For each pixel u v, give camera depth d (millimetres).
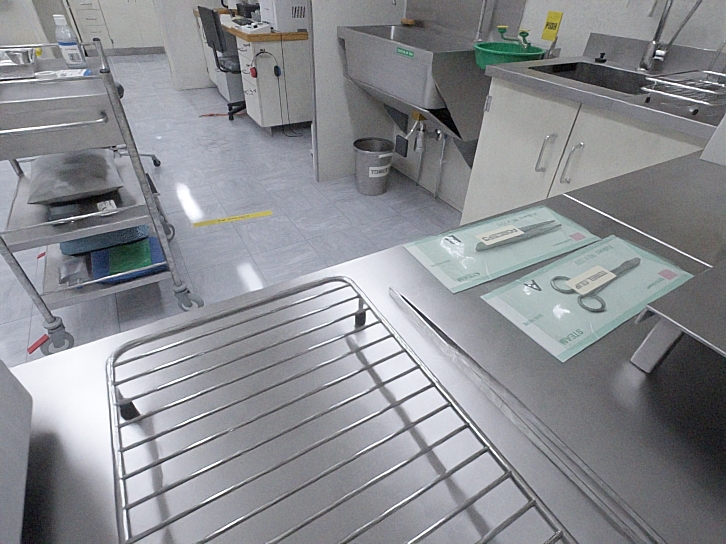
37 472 229
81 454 238
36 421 254
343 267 395
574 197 538
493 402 277
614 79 1335
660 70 1292
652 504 227
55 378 280
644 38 1316
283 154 2986
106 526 209
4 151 1048
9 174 2559
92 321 1559
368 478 233
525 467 241
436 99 1718
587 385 291
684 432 264
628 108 958
